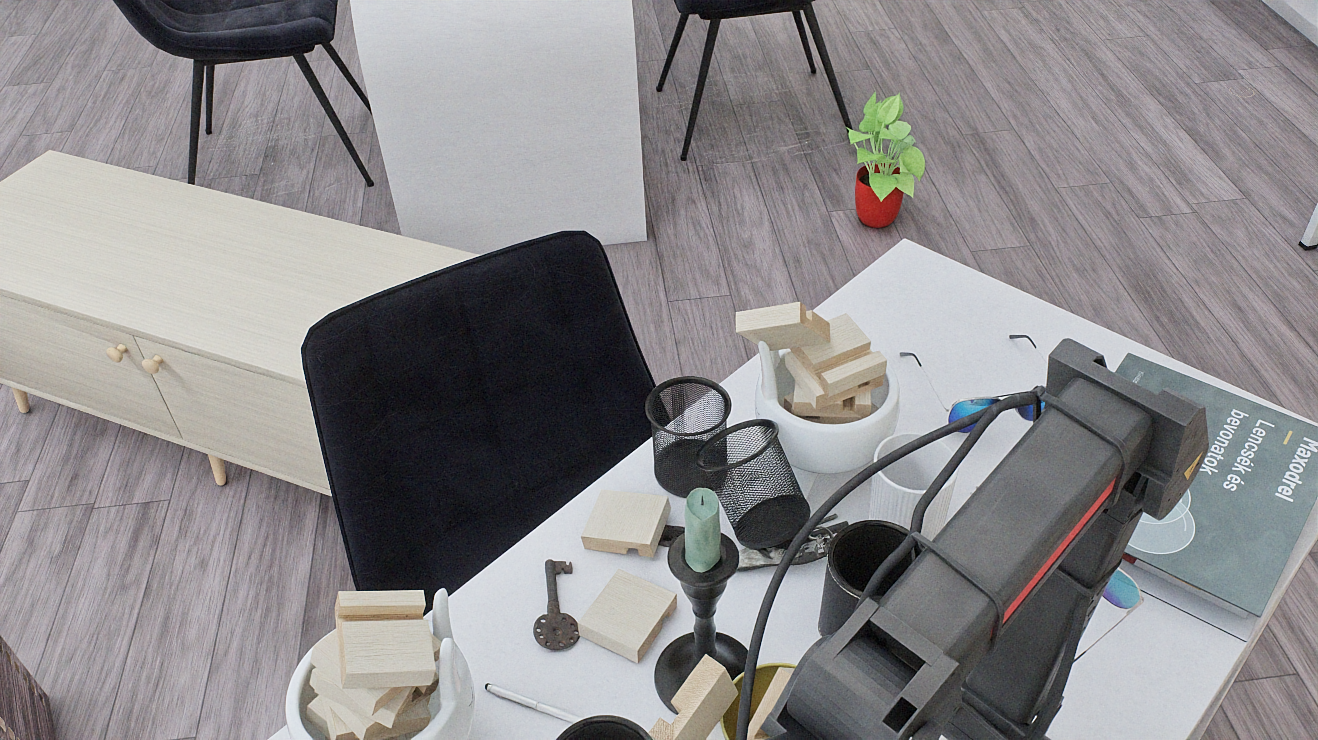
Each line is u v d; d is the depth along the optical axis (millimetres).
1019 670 776
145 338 1912
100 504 2210
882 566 611
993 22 3610
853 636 574
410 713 875
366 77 2412
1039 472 608
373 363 1316
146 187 2238
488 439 1438
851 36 3576
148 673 1917
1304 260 2633
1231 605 1035
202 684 1896
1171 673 998
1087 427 616
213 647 1951
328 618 1986
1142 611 1047
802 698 572
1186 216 2782
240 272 2014
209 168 3133
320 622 1981
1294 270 2607
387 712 827
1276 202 2811
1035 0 3717
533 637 1053
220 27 2770
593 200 2694
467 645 1049
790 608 1065
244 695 1877
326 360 1273
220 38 2672
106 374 2057
